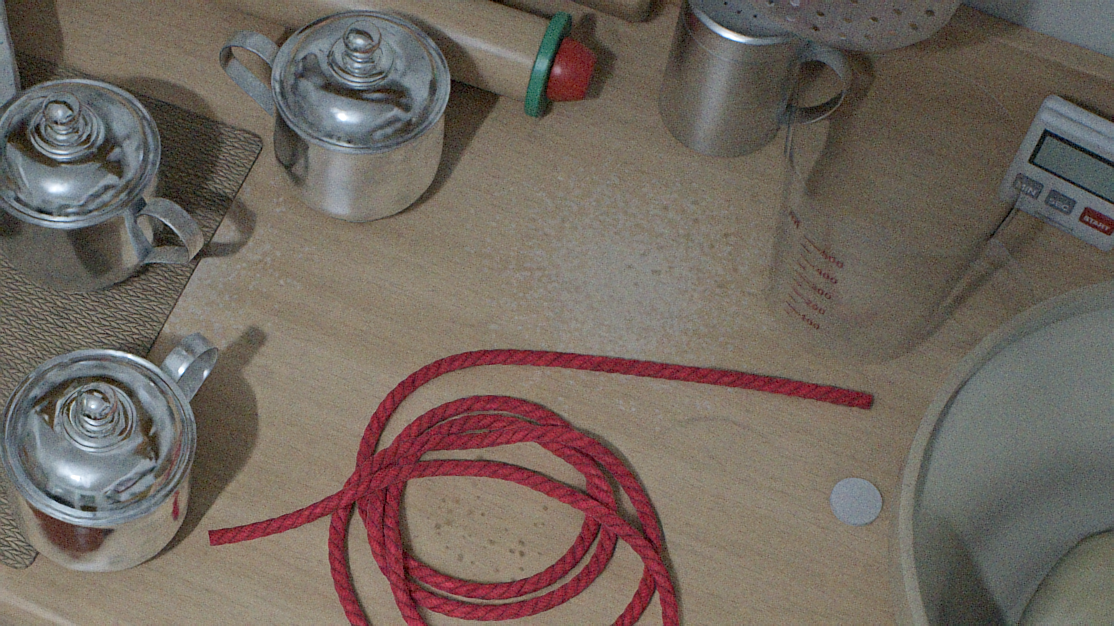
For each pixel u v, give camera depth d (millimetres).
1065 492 952
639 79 1088
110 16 1104
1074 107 991
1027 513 950
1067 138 992
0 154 952
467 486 984
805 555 970
